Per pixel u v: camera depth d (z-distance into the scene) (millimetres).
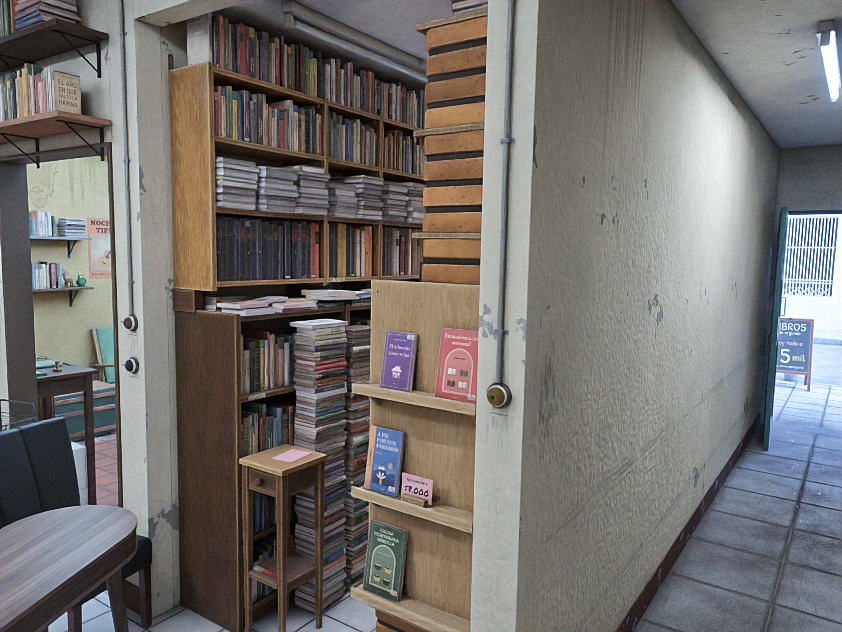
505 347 1827
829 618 3134
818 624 3081
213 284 2815
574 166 1986
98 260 6414
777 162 6297
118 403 3010
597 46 2069
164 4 2596
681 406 3527
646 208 2675
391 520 2272
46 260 6010
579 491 2249
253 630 2934
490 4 1773
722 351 4500
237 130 2899
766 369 6622
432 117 2061
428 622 2087
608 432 2475
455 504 2110
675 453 3489
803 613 3171
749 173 4893
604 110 2169
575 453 2187
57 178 6038
